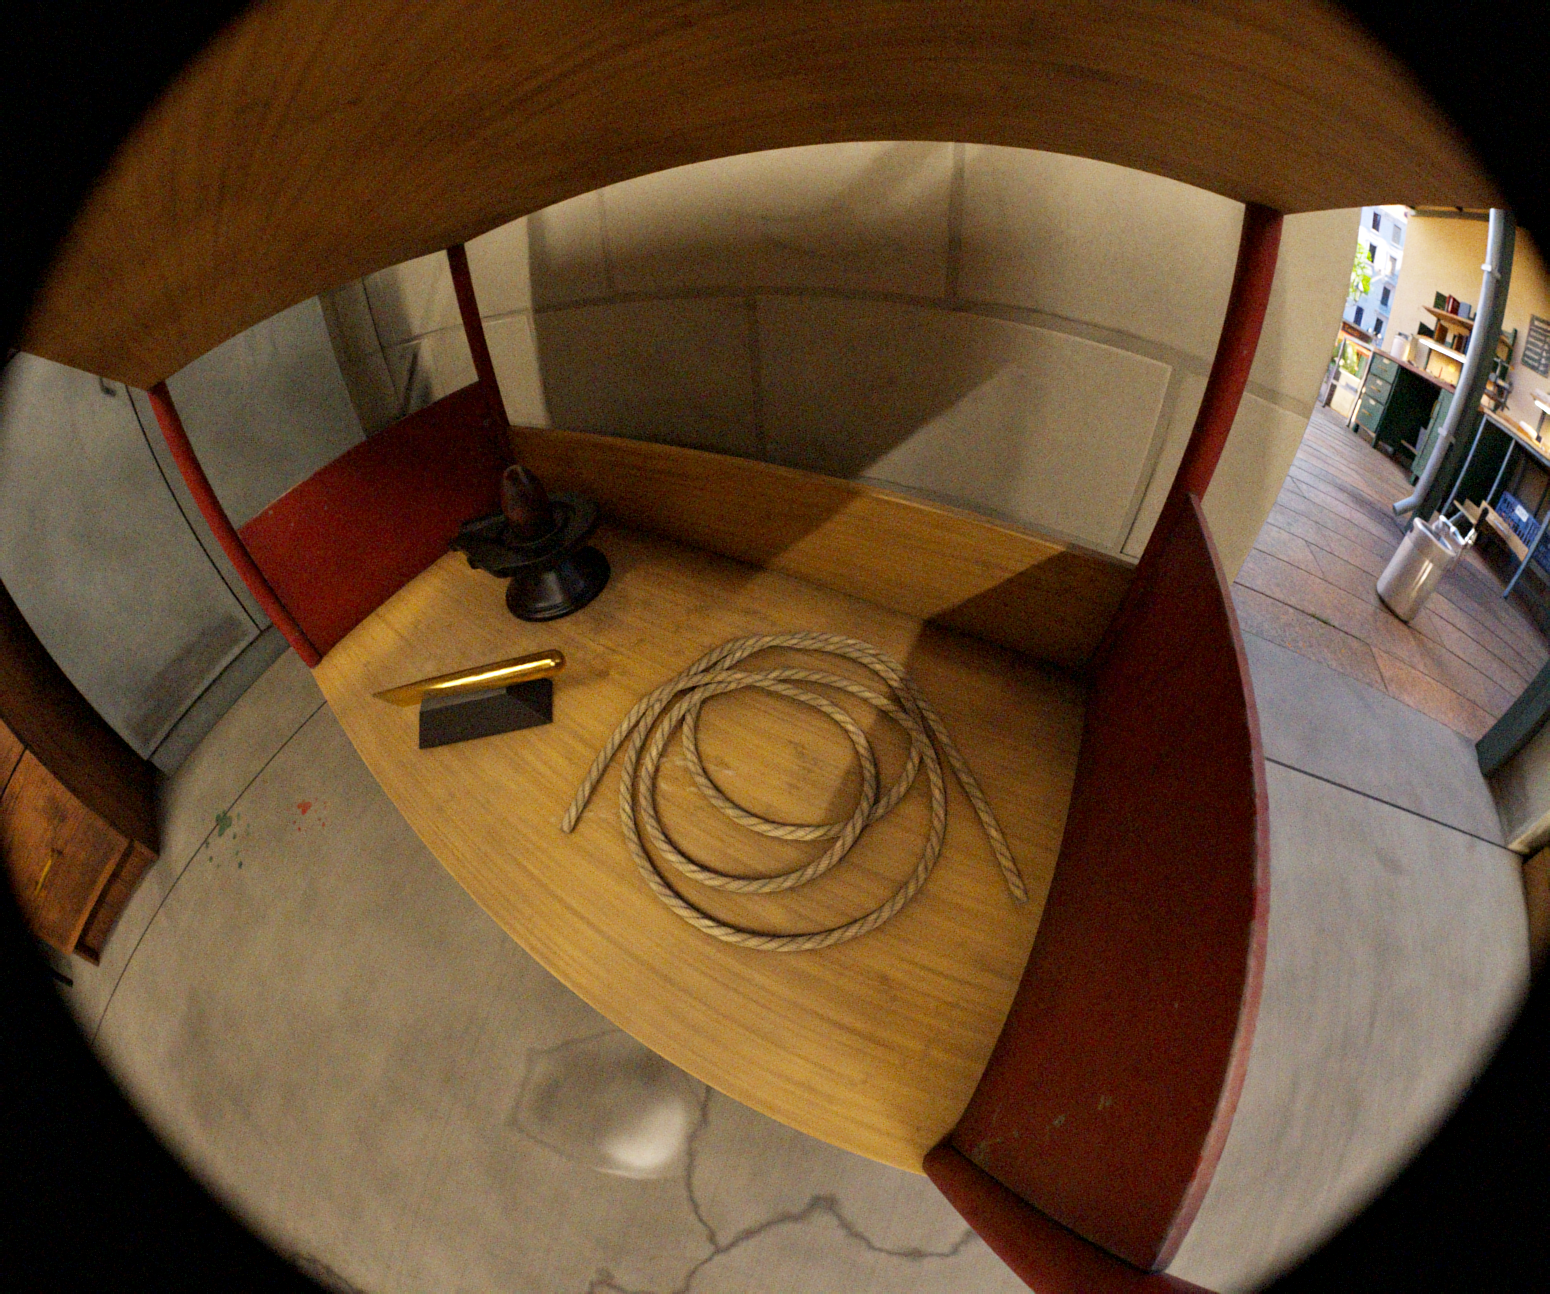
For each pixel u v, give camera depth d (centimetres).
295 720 57.1
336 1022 25.9
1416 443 167.9
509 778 33.3
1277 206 10.5
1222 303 25.6
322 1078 19.8
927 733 36.1
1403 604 63.1
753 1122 27.0
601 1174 21.5
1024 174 27.4
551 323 62.8
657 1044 20.3
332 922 35.0
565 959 23.7
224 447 45.5
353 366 87.8
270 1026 21.4
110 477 23.5
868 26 6.6
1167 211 23.2
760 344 51.5
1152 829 16.7
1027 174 27.3
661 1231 17.5
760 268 44.8
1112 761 25.5
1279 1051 20.4
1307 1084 15.2
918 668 40.8
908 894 26.4
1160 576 27.0
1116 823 20.9
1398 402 165.6
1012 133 15.4
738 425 60.9
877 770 34.0
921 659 41.6
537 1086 27.4
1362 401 209.0
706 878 27.6
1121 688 28.8
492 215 29.1
